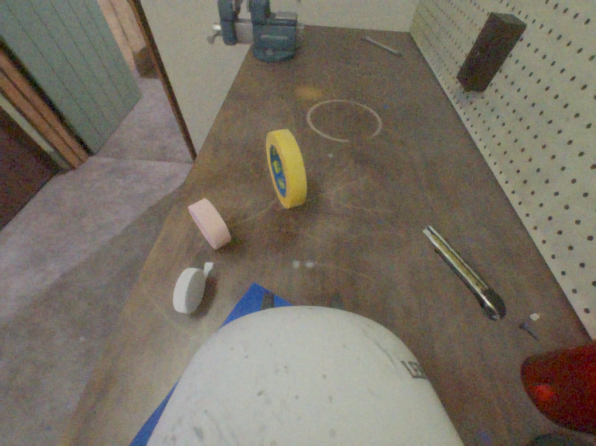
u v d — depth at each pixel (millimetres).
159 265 331
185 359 267
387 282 329
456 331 295
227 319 288
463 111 566
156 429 52
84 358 1039
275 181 401
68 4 1528
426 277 335
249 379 51
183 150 1868
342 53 789
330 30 915
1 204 1372
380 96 630
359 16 913
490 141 476
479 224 394
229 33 713
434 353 280
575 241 317
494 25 441
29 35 1319
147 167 1743
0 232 1385
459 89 588
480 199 427
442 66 673
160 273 324
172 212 385
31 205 1506
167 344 275
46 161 1593
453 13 640
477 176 462
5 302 1162
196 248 348
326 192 423
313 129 532
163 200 1569
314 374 50
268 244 357
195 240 356
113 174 1689
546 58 376
